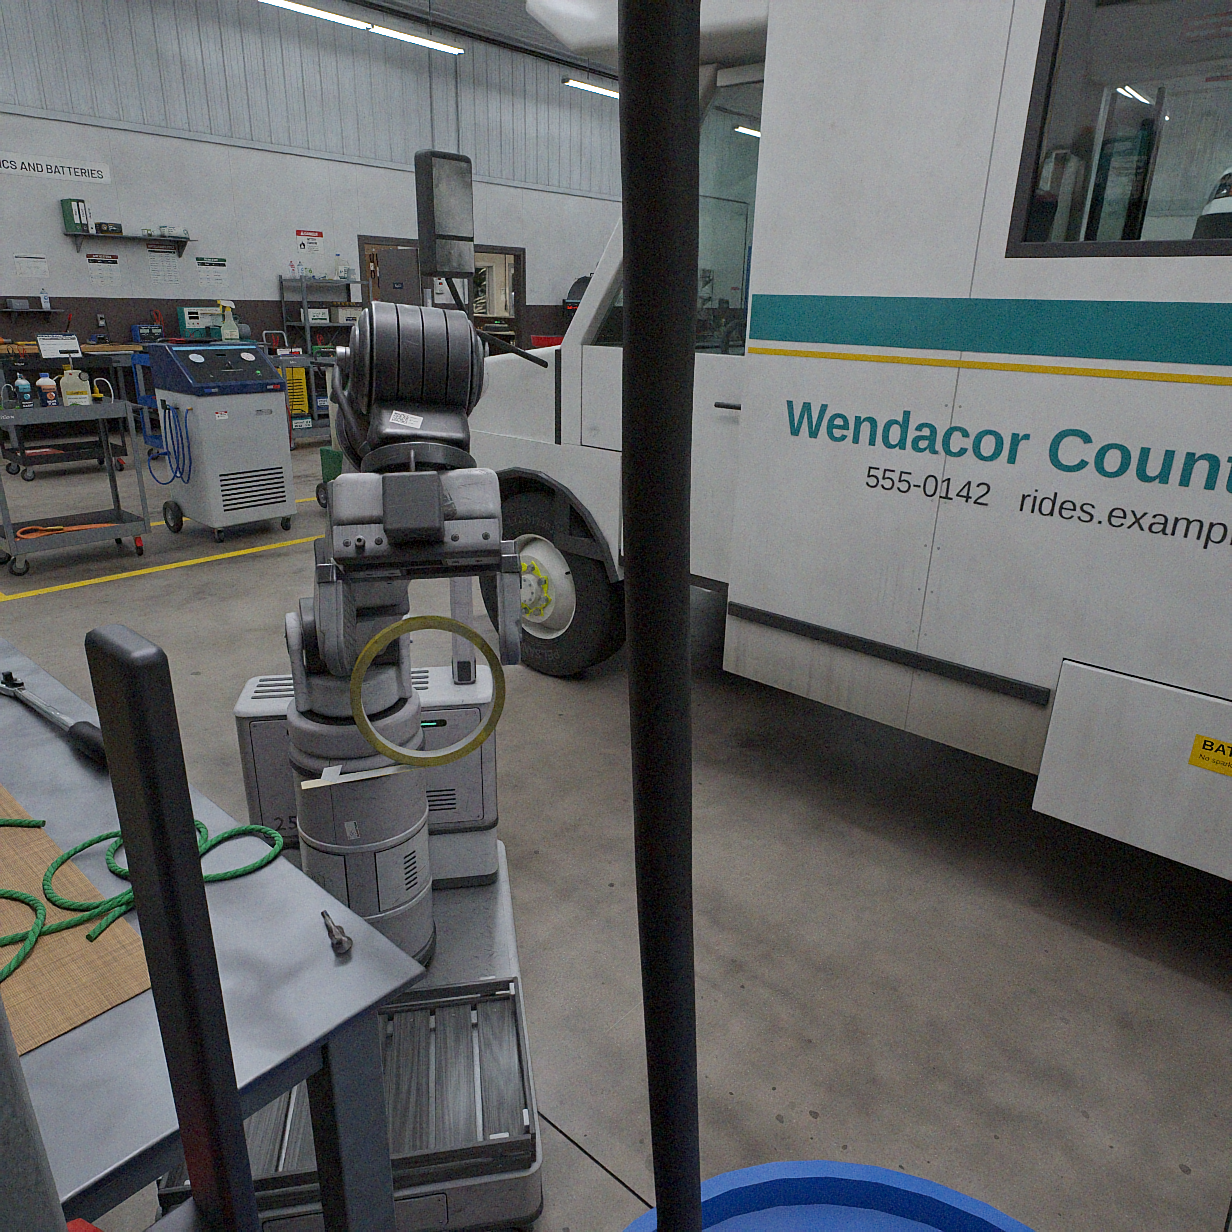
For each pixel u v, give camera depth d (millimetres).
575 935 2136
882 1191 685
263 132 9810
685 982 285
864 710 2344
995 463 1971
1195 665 1808
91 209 8539
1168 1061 1820
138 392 7747
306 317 10154
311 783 516
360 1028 760
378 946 790
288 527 5650
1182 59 3312
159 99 8975
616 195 14080
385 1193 837
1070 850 2523
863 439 2163
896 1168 1579
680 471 218
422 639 3944
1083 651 1945
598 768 2898
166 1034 142
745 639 2548
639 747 249
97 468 7458
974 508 2026
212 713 3207
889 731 3201
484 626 4117
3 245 8302
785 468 2326
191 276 9610
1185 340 1685
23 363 6635
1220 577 1742
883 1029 1882
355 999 730
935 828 2613
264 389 5271
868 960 2079
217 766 2852
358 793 1449
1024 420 1910
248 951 780
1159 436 1752
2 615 4102
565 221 13414
